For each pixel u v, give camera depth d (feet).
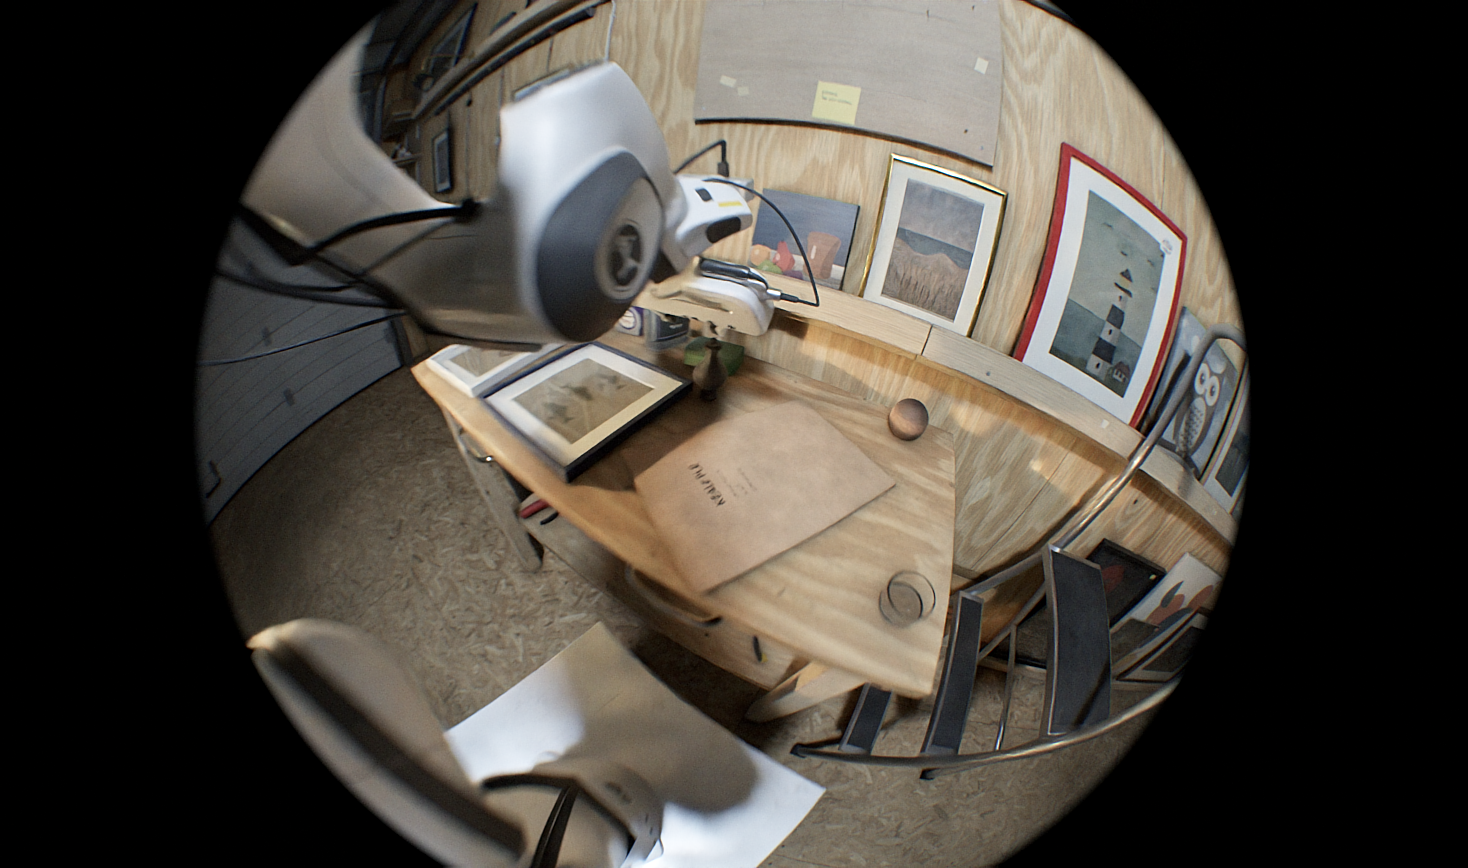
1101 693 0.577
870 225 1.690
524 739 0.809
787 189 1.807
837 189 1.668
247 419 2.268
